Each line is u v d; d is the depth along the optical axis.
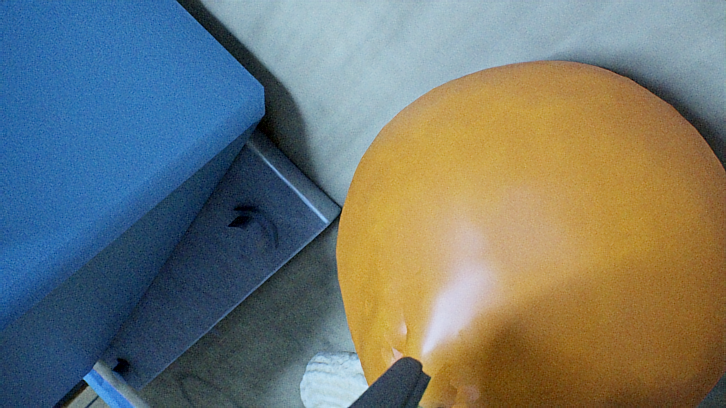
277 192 0.158
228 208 0.176
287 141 0.153
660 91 0.096
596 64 0.099
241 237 0.169
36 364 0.164
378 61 0.122
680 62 0.092
